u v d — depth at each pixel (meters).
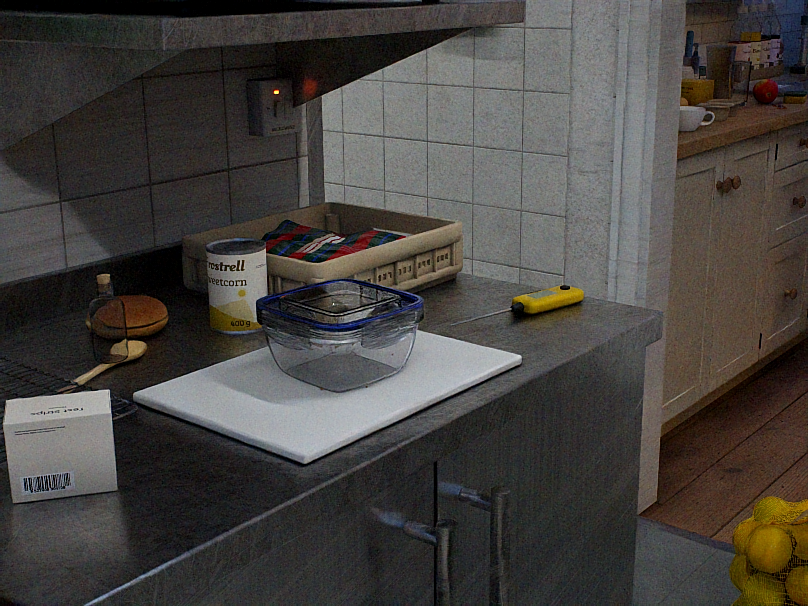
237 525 0.945
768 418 3.495
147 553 0.901
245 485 1.017
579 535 1.481
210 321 1.457
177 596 0.900
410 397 1.188
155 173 1.623
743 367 3.590
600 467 1.495
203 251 1.561
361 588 1.126
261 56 1.744
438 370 1.266
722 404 3.609
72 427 0.983
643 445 2.839
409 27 1.354
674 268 3.078
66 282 1.521
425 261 1.614
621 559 1.596
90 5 1.471
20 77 1.337
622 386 1.505
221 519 0.955
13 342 1.417
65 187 1.510
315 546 1.058
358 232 1.717
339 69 1.690
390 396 1.191
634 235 2.670
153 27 1.081
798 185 3.708
